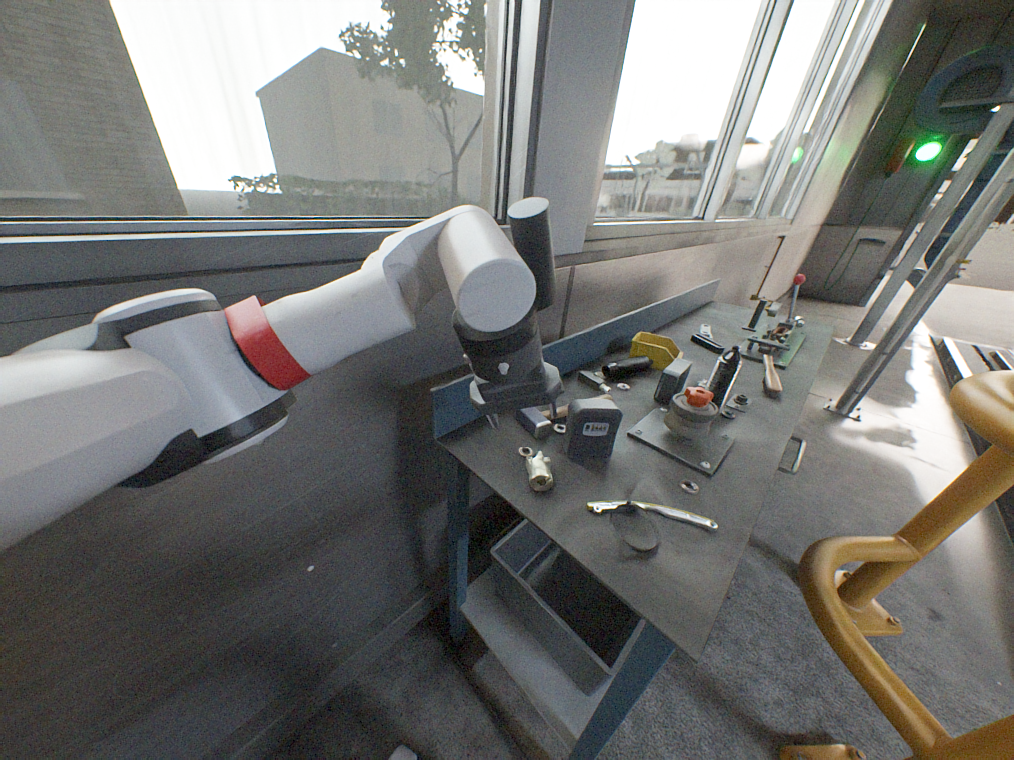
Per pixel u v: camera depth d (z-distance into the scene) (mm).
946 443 2277
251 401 272
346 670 991
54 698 536
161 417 216
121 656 582
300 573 786
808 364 1125
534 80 696
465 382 690
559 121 770
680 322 1470
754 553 1485
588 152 880
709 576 463
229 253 469
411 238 301
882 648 1180
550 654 904
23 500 144
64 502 164
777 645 1174
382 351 700
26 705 514
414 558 1095
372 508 866
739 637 1191
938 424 2483
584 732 661
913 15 3542
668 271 1631
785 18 1412
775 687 1070
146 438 205
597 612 1002
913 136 4770
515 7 664
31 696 514
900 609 1300
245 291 491
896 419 2519
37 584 466
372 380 711
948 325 4815
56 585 481
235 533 636
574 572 1107
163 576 577
